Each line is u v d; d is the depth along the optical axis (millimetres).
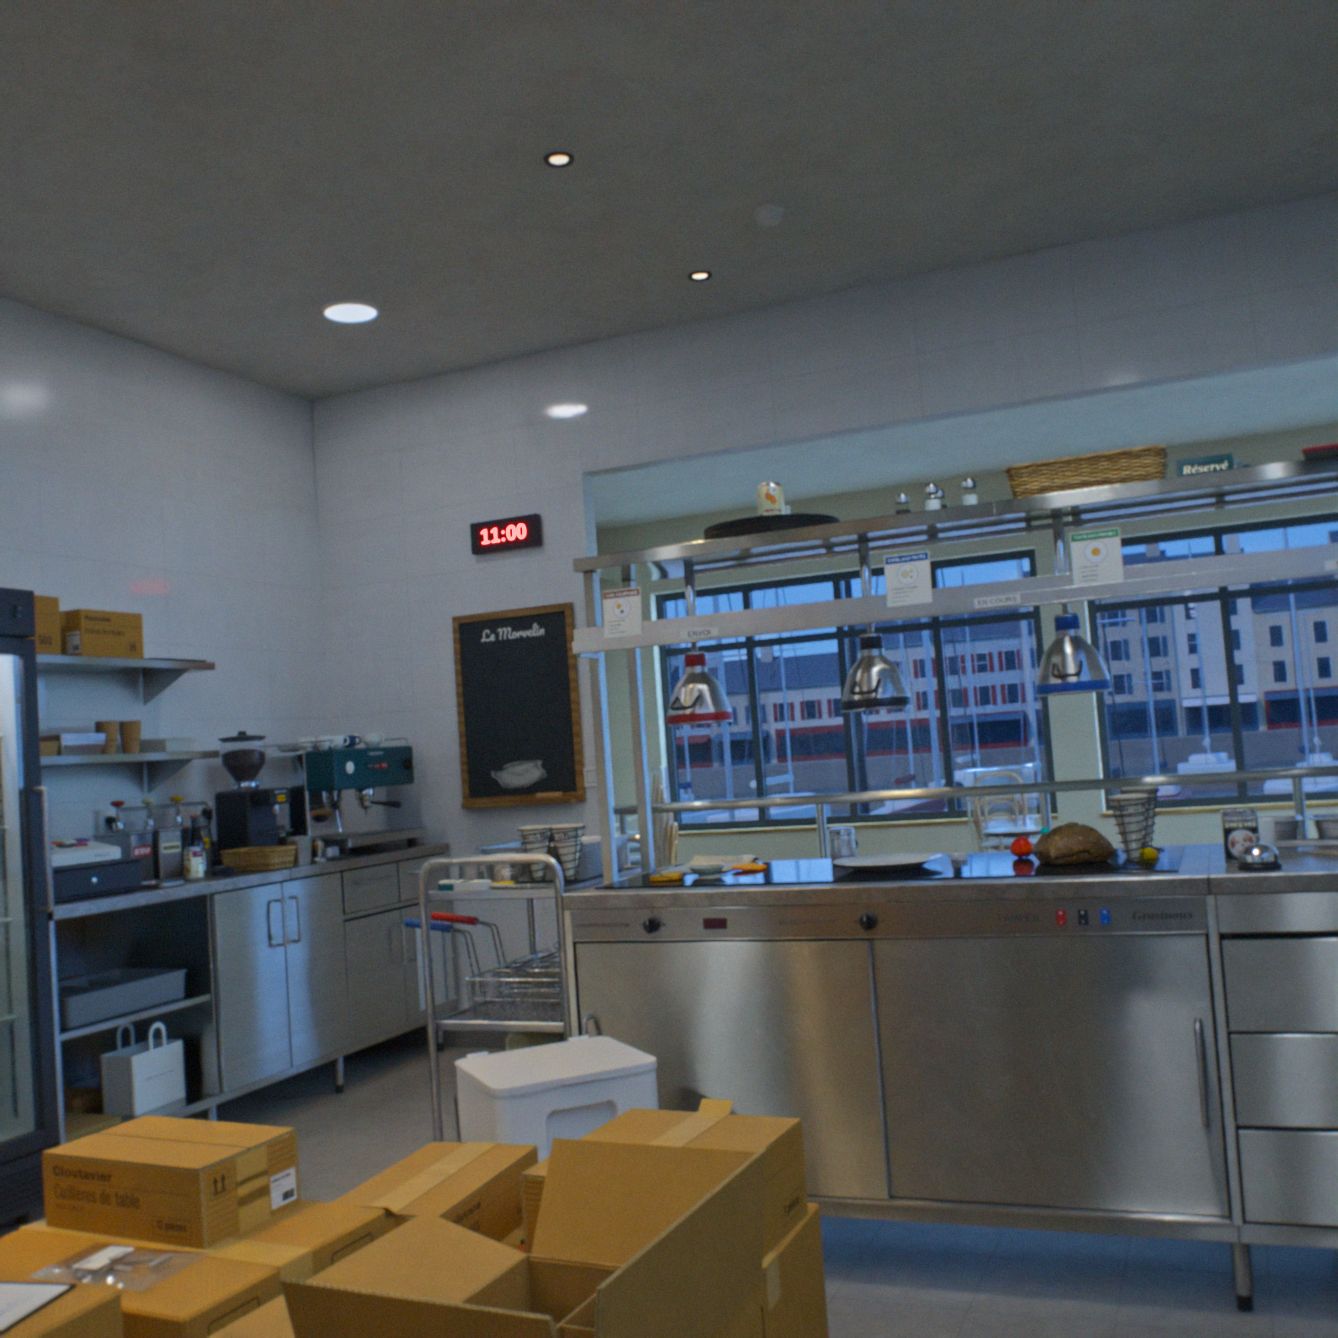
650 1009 3120
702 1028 3066
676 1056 3090
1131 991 2719
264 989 4606
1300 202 4523
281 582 5854
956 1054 2857
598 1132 1766
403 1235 1418
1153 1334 2563
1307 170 4289
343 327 5185
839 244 4687
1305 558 2681
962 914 2837
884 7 3165
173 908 4478
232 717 5484
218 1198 1369
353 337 5314
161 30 3033
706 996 3065
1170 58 3497
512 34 3171
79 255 4283
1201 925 2647
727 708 3425
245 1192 1404
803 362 5222
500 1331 990
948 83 3563
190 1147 1432
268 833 5110
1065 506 2951
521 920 5641
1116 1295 2755
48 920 3816
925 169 4106
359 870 5172
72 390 4846
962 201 4375
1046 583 2885
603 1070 2608
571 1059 2718
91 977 4367
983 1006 2837
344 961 5033
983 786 4929
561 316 5247
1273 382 7077
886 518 3111
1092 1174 2737
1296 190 4452
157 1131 1507
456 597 5821
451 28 3125
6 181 3720
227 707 5462
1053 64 3494
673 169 3985
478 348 5575
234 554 5585
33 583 4604
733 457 8029
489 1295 1348
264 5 2968
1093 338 4786
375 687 5975
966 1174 2839
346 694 6037
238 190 3904
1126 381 4736
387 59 3241
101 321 4906
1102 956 2744
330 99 3414
